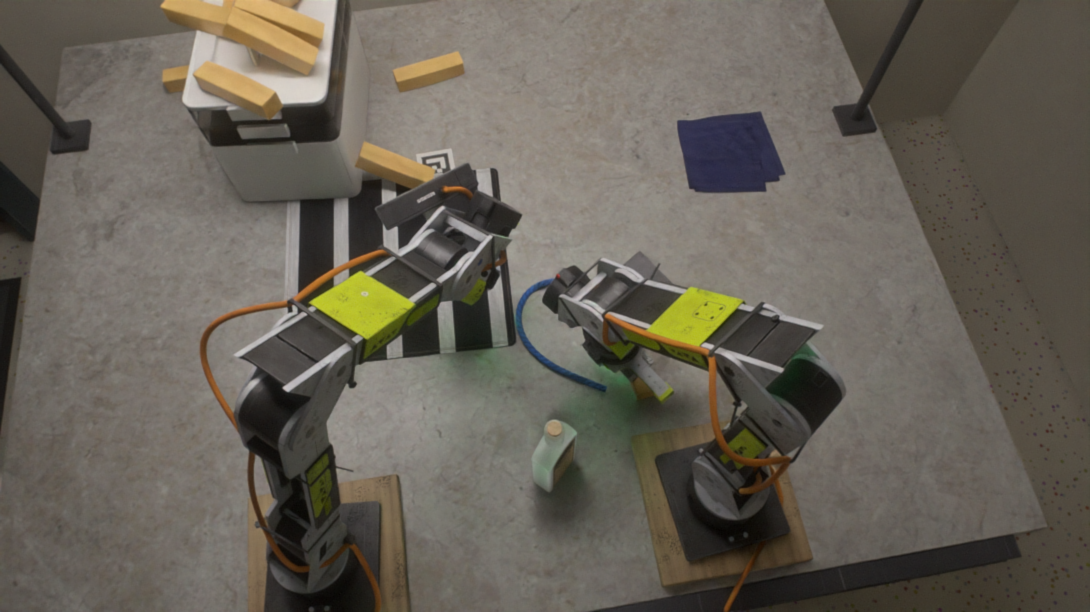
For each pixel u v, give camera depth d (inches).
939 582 67.74
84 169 52.50
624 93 55.47
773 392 27.81
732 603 40.86
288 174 48.77
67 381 45.92
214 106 43.02
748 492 34.40
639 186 52.04
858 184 52.19
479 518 42.61
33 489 43.15
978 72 82.72
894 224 50.85
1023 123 77.16
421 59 56.77
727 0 59.46
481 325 47.50
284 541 35.65
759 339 27.71
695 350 28.22
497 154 53.13
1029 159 77.11
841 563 41.64
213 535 42.14
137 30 60.87
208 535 42.14
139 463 43.82
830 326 47.67
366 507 41.55
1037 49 73.69
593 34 57.89
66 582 41.03
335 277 48.88
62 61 56.65
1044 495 71.03
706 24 58.37
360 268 49.17
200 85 43.14
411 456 44.08
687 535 40.98
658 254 49.80
